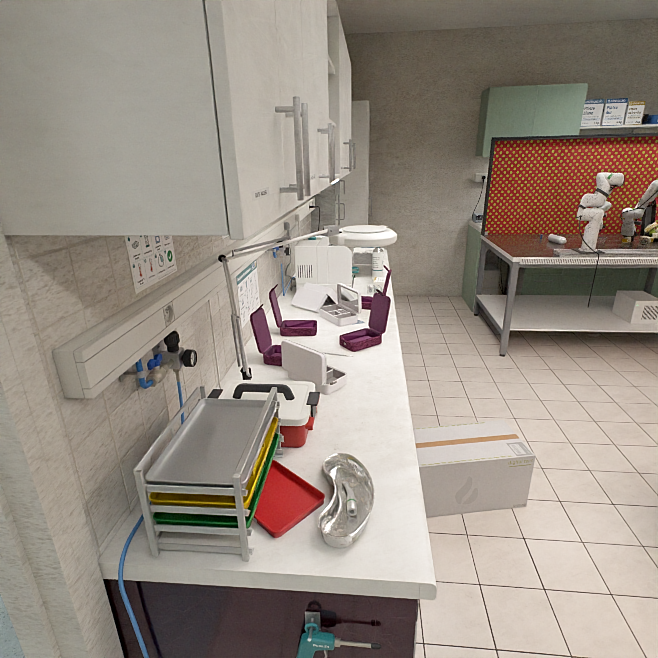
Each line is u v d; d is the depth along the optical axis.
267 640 0.853
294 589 0.796
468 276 4.988
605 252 3.364
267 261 2.108
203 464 0.834
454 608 1.663
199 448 0.880
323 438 1.157
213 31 0.486
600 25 4.277
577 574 1.792
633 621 1.615
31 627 0.750
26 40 0.505
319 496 0.950
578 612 1.646
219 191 0.548
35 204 0.575
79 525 0.748
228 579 0.801
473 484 2.038
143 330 0.870
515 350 3.840
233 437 0.913
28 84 0.522
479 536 1.972
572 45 4.352
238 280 1.642
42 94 0.525
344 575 0.778
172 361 1.011
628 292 3.890
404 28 4.330
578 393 3.135
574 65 4.410
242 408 1.019
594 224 3.305
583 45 4.345
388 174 4.919
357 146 3.975
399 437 1.156
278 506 0.930
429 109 4.656
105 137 0.536
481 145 4.516
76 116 0.530
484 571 1.808
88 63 0.508
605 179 3.280
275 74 0.735
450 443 2.115
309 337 1.815
